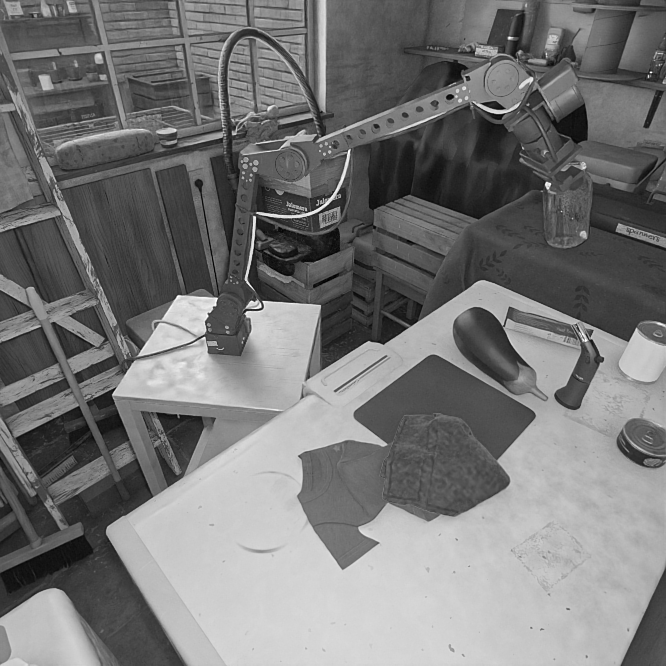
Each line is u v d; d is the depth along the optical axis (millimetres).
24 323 1385
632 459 812
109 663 689
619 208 1420
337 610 622
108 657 718
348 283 2384
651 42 2014
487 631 604
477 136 1964
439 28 2690
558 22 2235
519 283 1407
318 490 765
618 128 2262
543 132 741
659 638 975
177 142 2041
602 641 595
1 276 1394
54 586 1493
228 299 1112
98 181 1833
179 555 680
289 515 732
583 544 698
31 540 1454
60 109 3828
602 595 640
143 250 2081
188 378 1149
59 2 3913
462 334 987
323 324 2383
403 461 779
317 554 683
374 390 954
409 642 593
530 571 666
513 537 707
